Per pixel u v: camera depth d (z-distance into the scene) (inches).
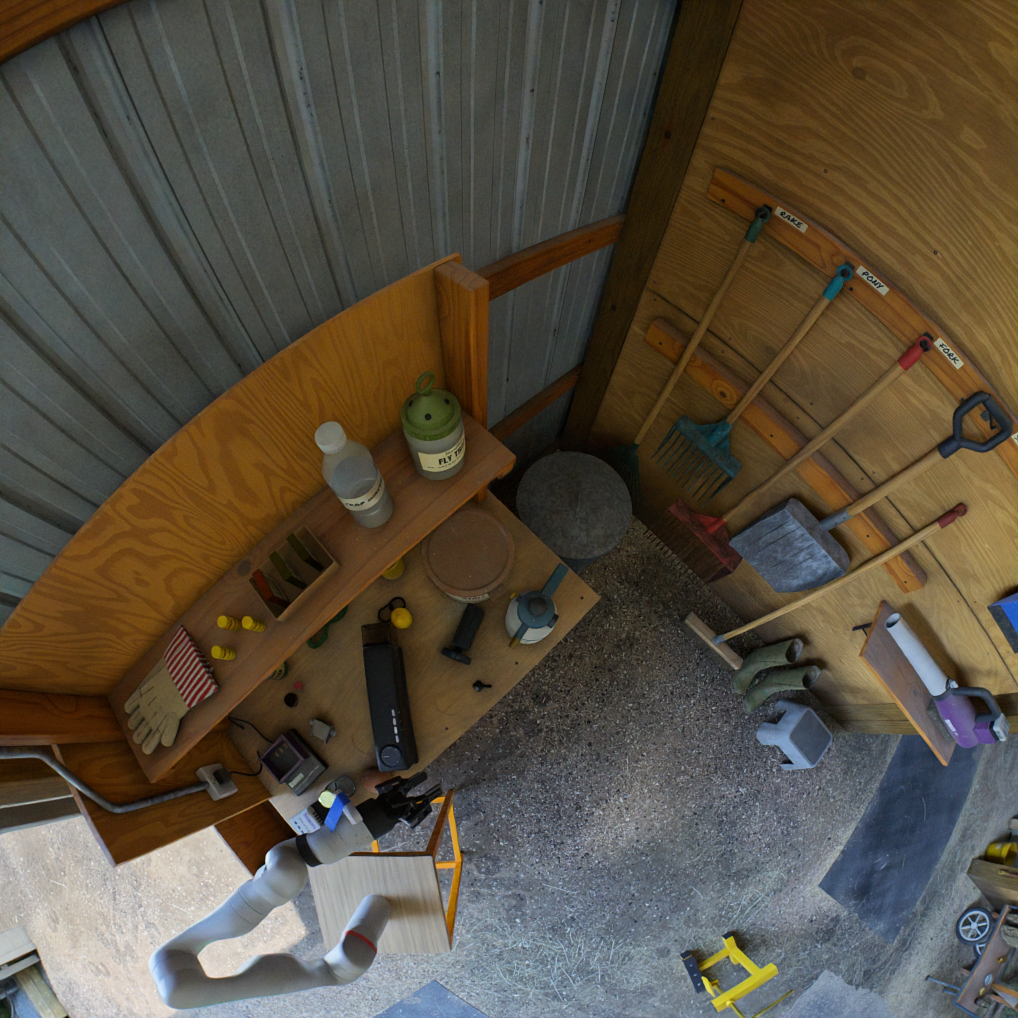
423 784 64.26
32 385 11.79
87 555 14.80
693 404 53.95
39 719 13.54
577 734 69.60
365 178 19.63
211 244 15.82
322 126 14.79
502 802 63.98
